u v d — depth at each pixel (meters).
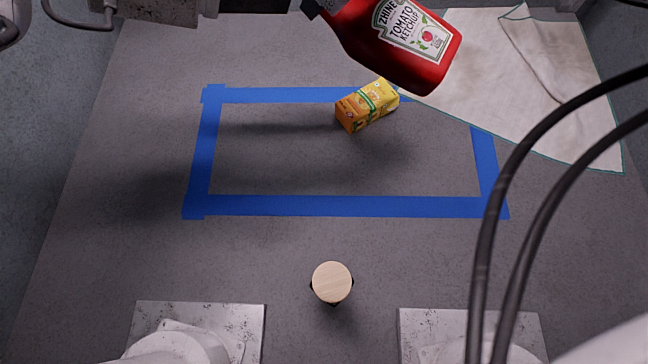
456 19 0.669
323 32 0.672
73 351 0.455
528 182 0.524
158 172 0.560
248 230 0.513
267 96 0.613
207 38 0.679
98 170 0.567
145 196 0.543
